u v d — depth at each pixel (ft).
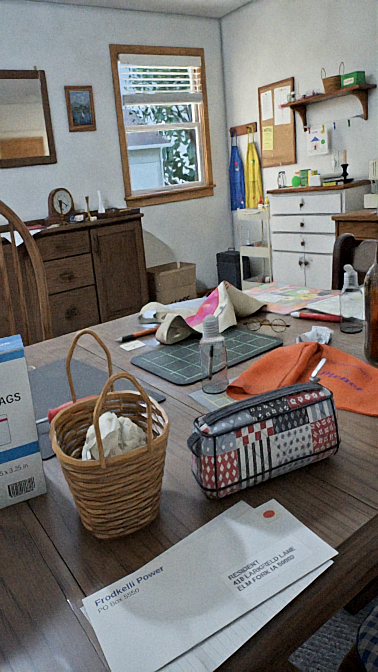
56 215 13.159
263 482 2.015
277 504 1.859
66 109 13.453
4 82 12.411
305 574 1.537
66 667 1.342
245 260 16.025
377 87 11.908
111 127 14.280
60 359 3.782
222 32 16.009
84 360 3.722
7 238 11.353
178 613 1.455
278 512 1.817
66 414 2.058
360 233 10.829
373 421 2.358
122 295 13.449
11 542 1.858
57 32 13.051
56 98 13.258
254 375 2.893
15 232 12.169
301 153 14.240
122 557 1.710
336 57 12.689
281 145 14.768
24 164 12.915
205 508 1.904
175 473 2.155
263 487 1.983
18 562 1.751
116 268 13.236
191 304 4.923
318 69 13.214
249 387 2.802
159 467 1.811
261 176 15.774
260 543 1.683
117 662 1.332
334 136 13.194
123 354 3.738
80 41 13.436
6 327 11.741
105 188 14.417
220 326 3.921
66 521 1.935
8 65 12.456
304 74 13.626
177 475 2.138
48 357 3.897
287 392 2.034
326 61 12.960
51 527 1.912
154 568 1.631
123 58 14.063
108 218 12.963
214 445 1.859
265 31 14.496
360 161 12.680
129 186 14.803
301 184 13.029
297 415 1.982
